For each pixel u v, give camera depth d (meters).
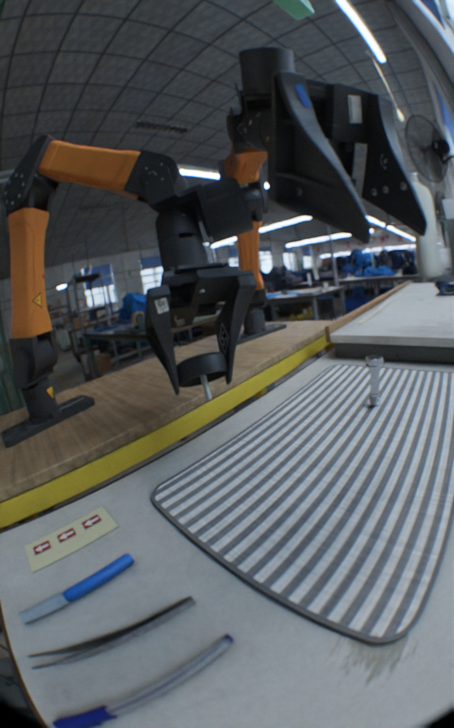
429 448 0.223
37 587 0.121
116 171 0.289
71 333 5.532
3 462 0.261
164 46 1.857
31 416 0.365
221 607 0.128
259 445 0.322
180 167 2.436
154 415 0.378
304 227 18.791
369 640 0.075
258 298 0.725
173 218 0.306
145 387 0.509
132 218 9.206
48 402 0.380
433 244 1.323
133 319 1.934
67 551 0.173
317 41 1.900
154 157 0.281
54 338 0.395
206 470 0.290
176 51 2.007
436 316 0.534
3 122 1.838
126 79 2.303
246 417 0.409
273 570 0.151
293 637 0.096
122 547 0.188
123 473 1.573
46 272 12.089
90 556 0.172
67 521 0.215
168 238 0.301
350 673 0.058
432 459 0.207
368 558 0.137
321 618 0.103
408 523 0.151
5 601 0.090
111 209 7.553
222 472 0.283
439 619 0.064
